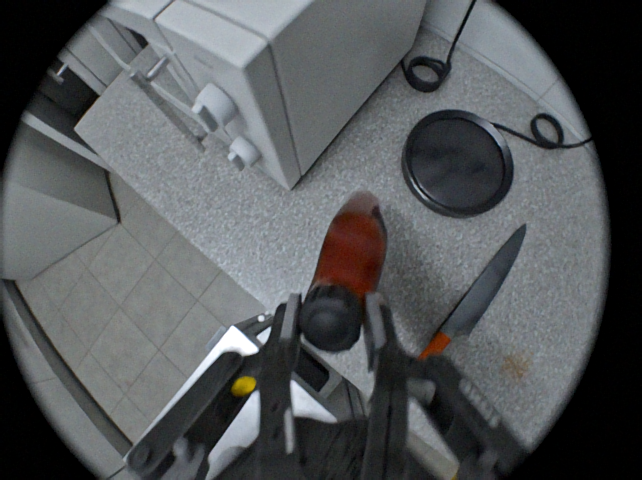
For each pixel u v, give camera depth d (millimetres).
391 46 369
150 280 1400
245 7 185
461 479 74
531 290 382
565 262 382
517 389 362
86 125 510
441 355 107
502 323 380
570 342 362
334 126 400
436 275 401
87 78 487
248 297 1337
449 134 416
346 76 319
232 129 343
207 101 240
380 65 385
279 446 75
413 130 416
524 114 426
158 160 476
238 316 1327
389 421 80
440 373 99
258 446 76
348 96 367
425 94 448
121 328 1375
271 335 130
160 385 1309
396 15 311
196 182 462
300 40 206
